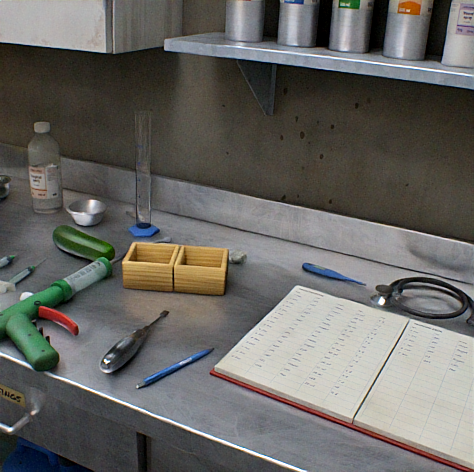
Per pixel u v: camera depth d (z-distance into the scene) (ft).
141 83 4.178
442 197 3.566
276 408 2.503
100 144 4.528
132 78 4.195
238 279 3.531
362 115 3.596
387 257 3.803
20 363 2.688
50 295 3.055
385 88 3.478
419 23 2.897
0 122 4.896
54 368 2.662
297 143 3.843
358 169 3.731
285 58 2.993
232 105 3.941
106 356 2.605
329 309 3.186
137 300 3.248
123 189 4.521
